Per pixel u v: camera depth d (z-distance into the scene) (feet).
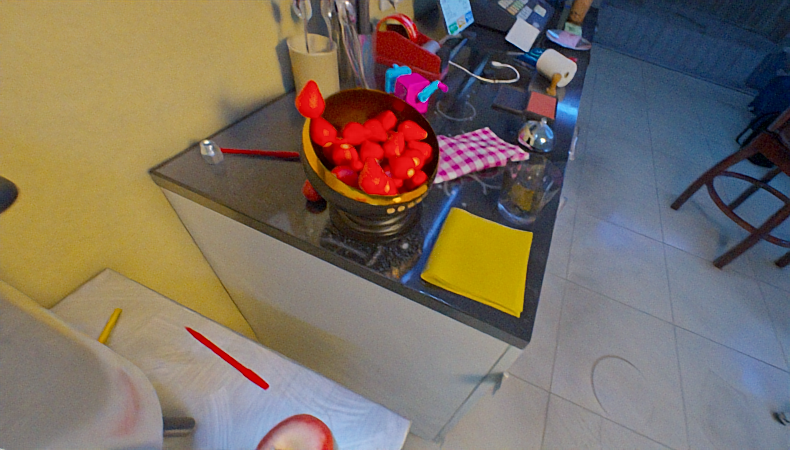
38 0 1.002
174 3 1.341
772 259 6.280
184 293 1.957
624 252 5.699
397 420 1.280
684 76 12.676
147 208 1.557
